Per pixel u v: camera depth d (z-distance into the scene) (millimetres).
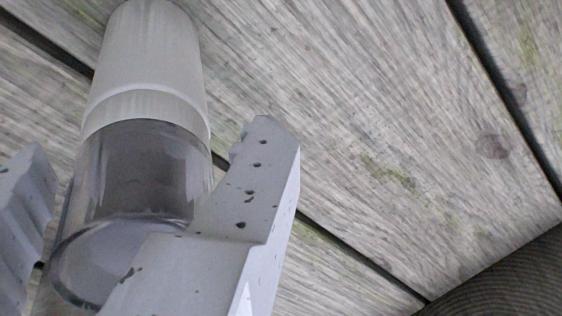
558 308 349
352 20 212
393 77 239
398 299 404
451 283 407
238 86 221
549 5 232
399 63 234
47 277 238
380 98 247
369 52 225
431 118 265
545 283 364
